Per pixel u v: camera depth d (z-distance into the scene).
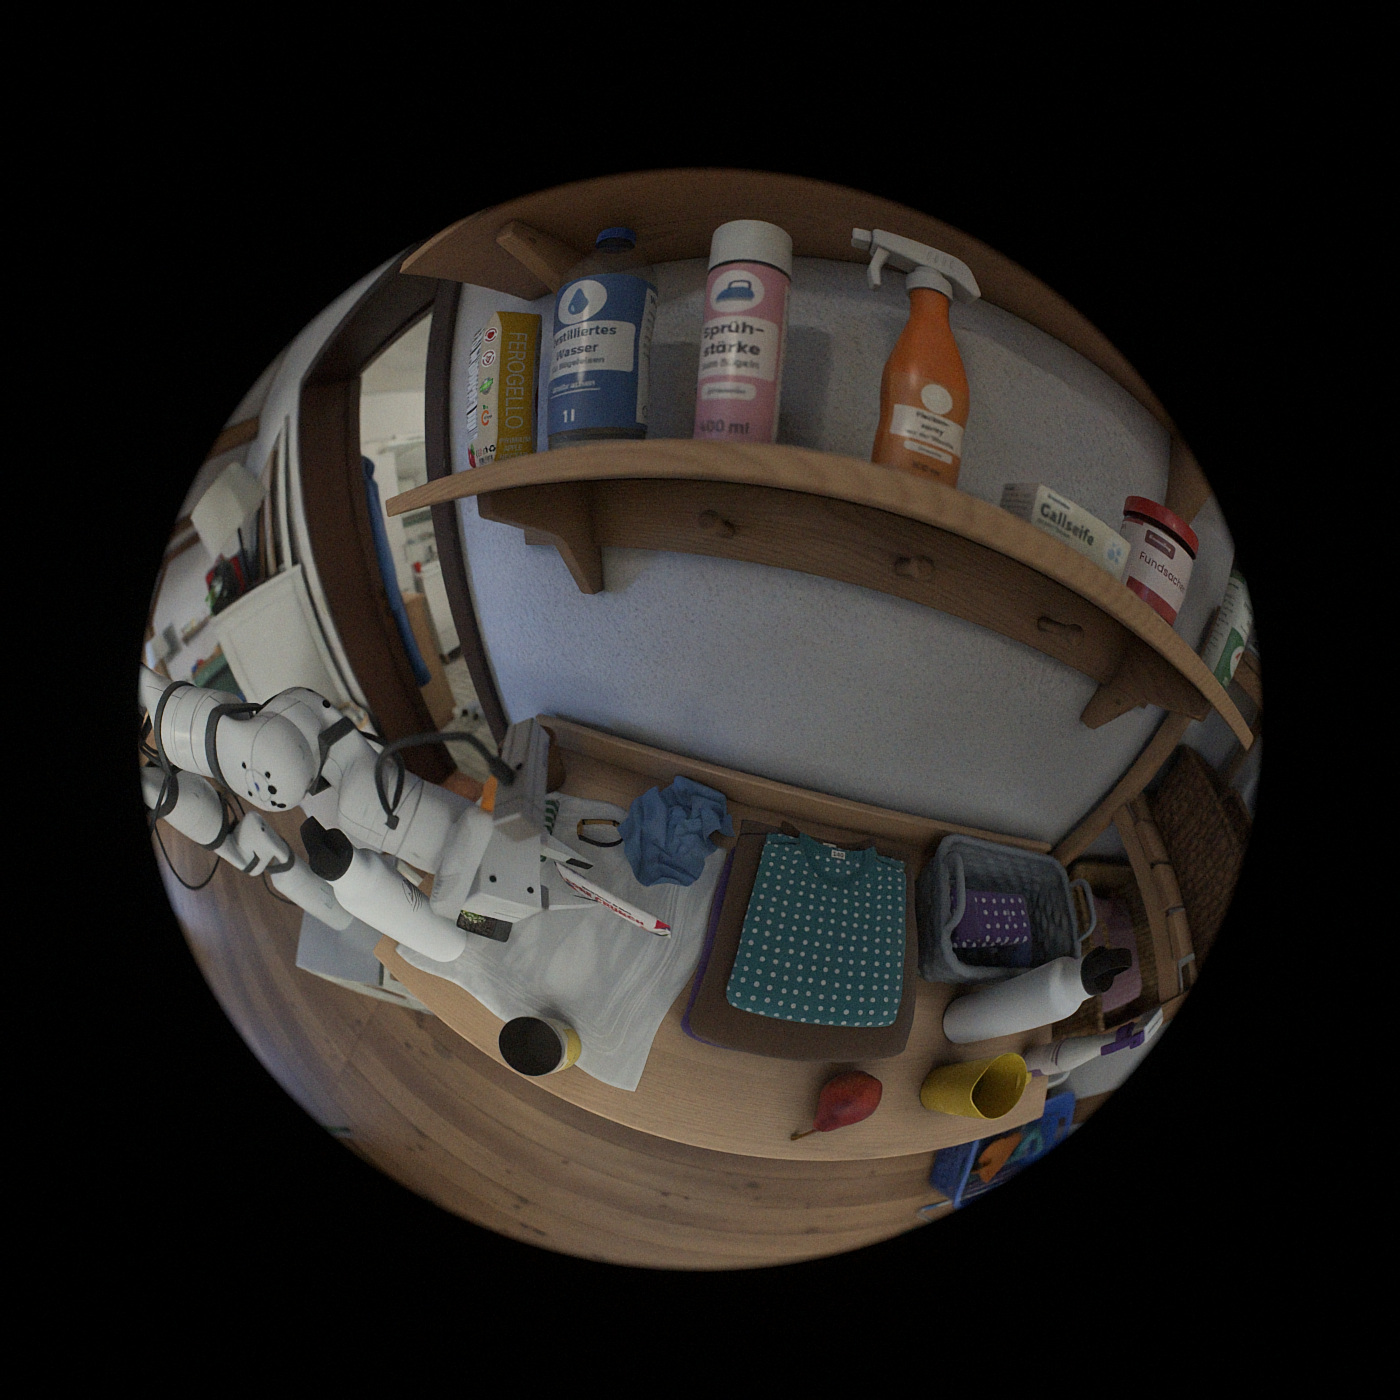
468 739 0.164
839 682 0.408
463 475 0.166
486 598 0.503
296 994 0.403
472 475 0.165
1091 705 0.268
